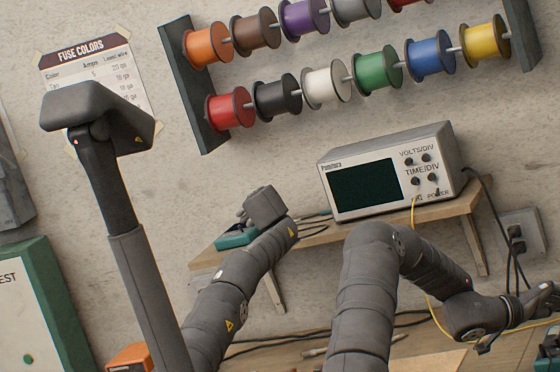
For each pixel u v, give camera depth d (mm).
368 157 2746
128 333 3350
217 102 2896
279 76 2954
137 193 3203
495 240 2879
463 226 2872
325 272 3070
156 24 3033
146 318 1711
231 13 2950
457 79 2795
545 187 2796
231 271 2274
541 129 2759
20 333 3316
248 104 2893
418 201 2734
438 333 2796
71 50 3142
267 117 2874
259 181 3061
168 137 3118
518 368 2464
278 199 2537
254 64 2969
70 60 3152
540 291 2309
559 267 2841
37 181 3308
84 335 3363
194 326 2126
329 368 1780
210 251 2994
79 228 3304
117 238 1688
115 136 1716
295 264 3095
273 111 2845
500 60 2745
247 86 2993
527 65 2581
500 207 2850
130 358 3046
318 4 2765
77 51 3136
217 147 2975
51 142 3253
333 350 1803
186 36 2881
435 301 2983
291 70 2938
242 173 3071
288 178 3028
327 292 3085
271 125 3002
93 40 3109
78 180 3258
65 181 3274
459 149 2844
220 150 3074
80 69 3149
